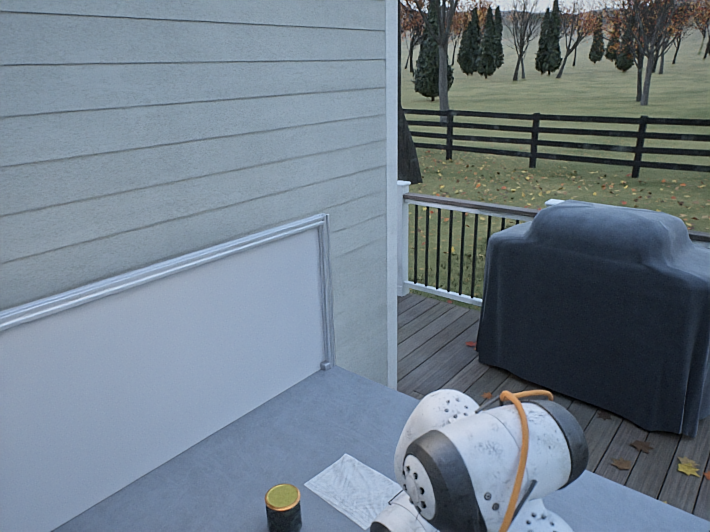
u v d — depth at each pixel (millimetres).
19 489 1319
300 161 2316
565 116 13372
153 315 1503
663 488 2635
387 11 2554
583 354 3188
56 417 1352
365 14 2444
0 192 1459
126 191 1738
